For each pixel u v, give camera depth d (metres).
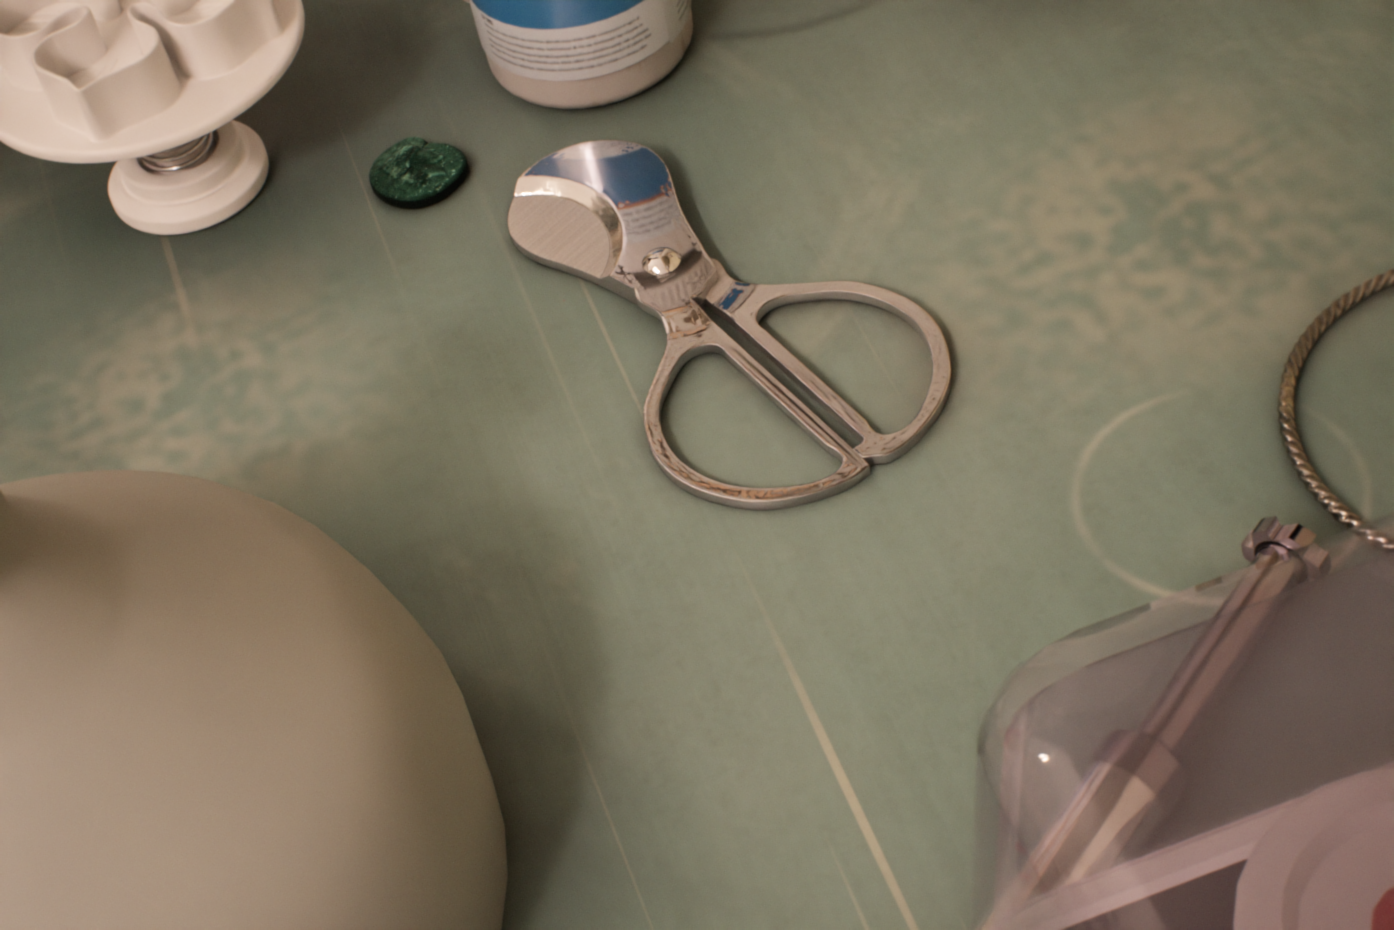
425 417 0.431
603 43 0.467
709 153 0.466
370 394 0.437
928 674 0.376
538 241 0.453
